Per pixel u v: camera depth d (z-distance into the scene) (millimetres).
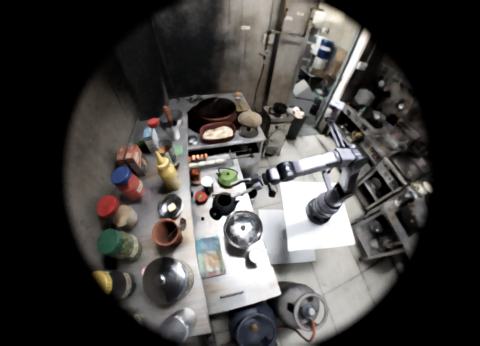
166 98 1503
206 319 328
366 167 1812
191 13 988
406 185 1319
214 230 908
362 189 2180
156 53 1159
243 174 1675
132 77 702
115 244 302
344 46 2229
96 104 413
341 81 2094
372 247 1416
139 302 326
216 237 861
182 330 240
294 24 1157
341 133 2508
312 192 1177
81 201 317
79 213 302
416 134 1444
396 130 1664
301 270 1477
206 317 331
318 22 2567
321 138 2824
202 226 915
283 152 2494
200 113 1272
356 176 597
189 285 337
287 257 1546
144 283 288
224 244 863
